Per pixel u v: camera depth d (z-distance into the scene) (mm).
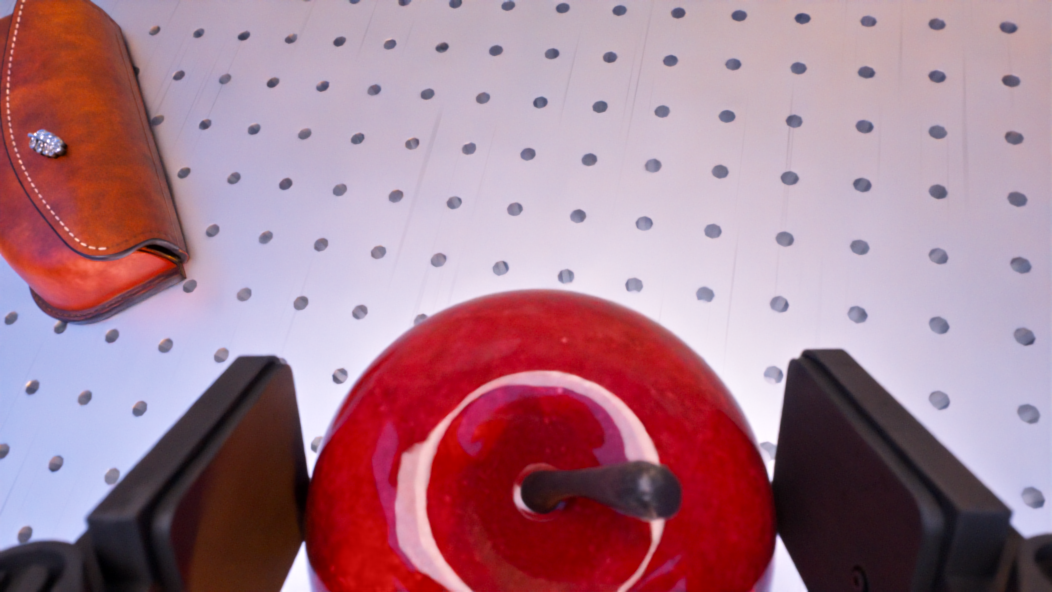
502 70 288
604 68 281
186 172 299
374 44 305
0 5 356
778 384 222
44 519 243
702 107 266
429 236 263
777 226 243
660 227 249
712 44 277
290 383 101
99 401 258
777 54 270
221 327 262
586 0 296
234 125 300
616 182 259
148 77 319
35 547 65
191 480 72
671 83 273
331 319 256
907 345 220
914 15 267
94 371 263
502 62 290
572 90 279
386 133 285
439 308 251
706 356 229
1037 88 247
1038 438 204
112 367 262
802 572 96
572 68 283
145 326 267
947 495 65
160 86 316
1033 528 195
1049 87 247
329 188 279
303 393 246
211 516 76
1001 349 215
